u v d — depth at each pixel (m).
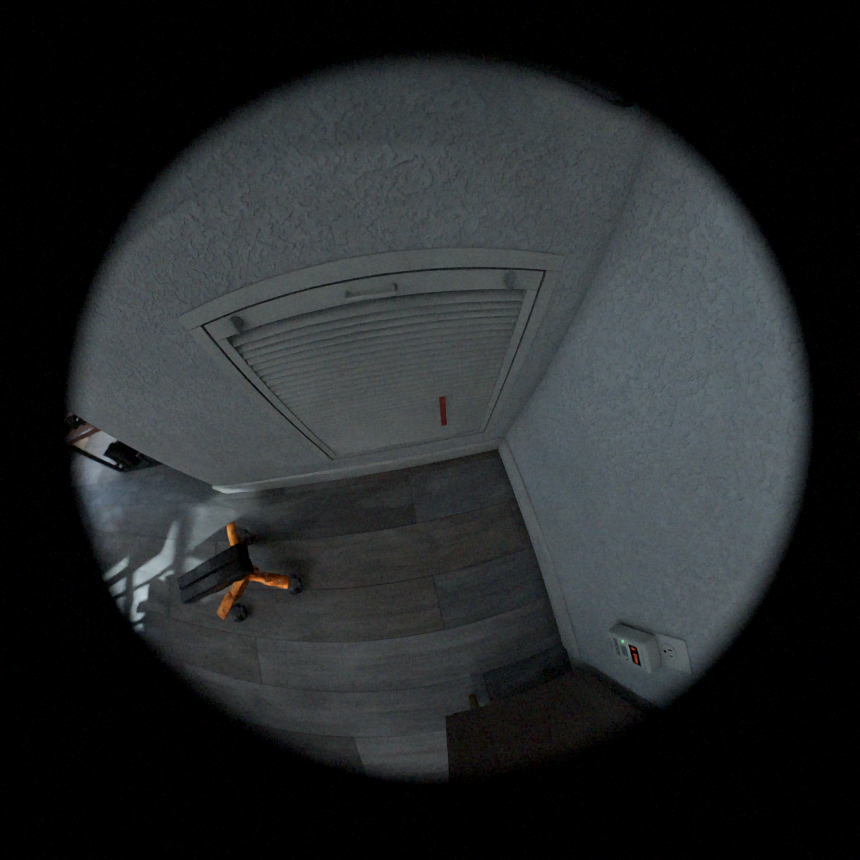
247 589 0.483
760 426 0.089
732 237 0.070
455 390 0.456
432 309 0.279
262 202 0.117
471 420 0.589
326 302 0.229
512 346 0.368
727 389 0.121
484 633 0.468
